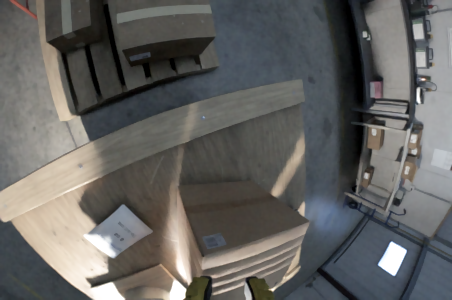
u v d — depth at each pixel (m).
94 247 0.286
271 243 0.210
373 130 1.742
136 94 0.850
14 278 0.544
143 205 0.319
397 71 1.317
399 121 1.512
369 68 1.542
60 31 0.364
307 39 1.261
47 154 0.666
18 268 0.578
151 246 0.351
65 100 0.582
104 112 0.792
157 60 0.742
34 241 0.206
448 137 0.890
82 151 0.226
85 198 0.259
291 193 0.518
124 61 0.673
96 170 0.246
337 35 1.447
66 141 0.717
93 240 0.266
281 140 0.433
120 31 0.440
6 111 0.452
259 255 0.207
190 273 0.243
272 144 0.423
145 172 0.306
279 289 2.616
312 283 3.119
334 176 2.087
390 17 1.024
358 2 1.186
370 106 1.740
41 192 0.196
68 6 0.337
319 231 2.433
